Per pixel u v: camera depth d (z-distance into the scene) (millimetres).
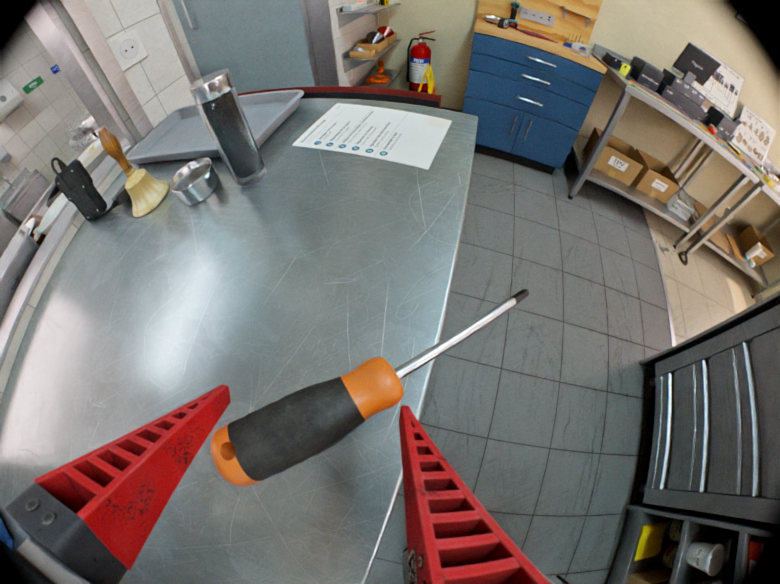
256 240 291
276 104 435
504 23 909
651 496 632
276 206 312
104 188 390
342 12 921
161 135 451
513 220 1453
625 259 1337
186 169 327
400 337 239
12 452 149
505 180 1603
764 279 991
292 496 183
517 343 1153
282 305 255
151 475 62
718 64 429
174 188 315
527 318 1201
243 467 101
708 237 1106
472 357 1136
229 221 307
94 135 793
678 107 755
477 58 1093
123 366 228
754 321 393
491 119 1418
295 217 303
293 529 170
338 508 179
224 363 232
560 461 914
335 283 264
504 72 1112
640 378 1026
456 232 286
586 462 894
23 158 812
